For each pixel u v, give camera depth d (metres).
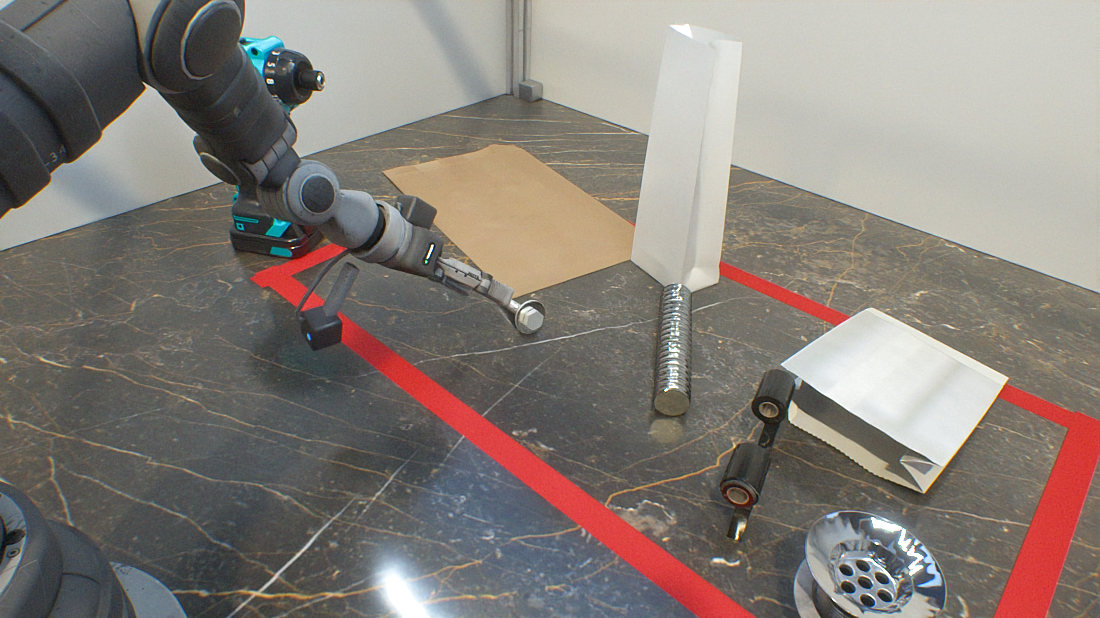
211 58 0.290
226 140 0.376
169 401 0.556
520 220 0.809
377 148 0.974
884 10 0.765
